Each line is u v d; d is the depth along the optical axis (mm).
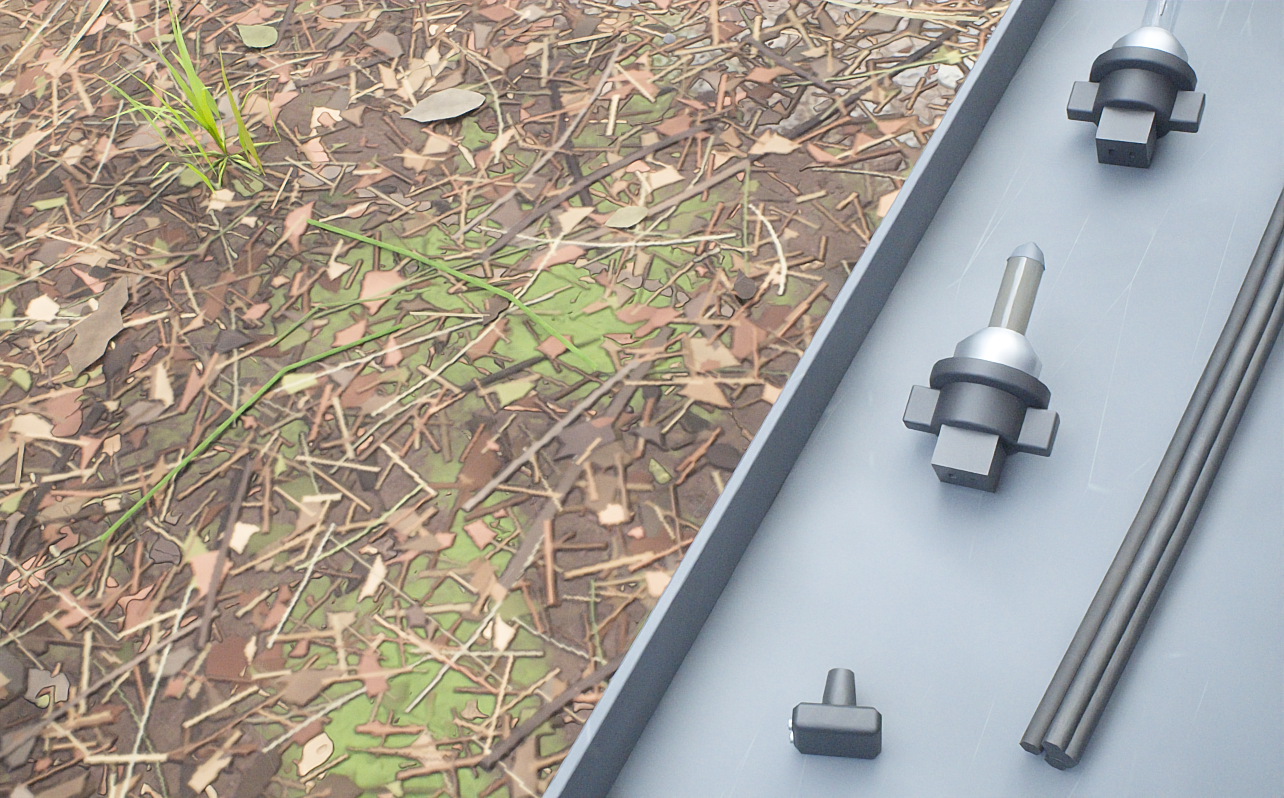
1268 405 416
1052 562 395
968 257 464
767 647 391
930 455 421
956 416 399
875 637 389
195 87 521
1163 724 364
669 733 380
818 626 393
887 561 402
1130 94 464
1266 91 491
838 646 388
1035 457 416
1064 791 357
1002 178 483
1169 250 455
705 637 395
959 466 398
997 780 361
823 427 432
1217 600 382
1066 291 451
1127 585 373
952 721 372
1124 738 363
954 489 413
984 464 396
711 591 394
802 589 400
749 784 369
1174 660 374
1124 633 368
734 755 374
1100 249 459
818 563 405
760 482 401
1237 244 453
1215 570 387
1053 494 408
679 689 387
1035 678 376
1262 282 427
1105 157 477
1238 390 406
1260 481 402
